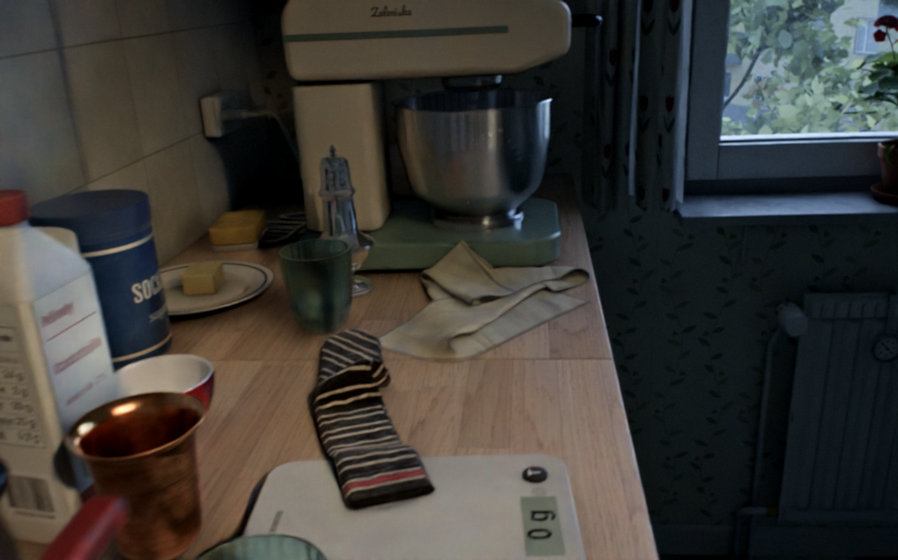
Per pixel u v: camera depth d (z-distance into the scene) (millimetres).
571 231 1186
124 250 774
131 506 495
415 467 573
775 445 1746
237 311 945
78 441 502
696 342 1676
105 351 552
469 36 970
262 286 968
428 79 1532
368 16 972
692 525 1838
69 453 520
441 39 974
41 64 841
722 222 1501
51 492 527
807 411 1625
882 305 1526
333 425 670
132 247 781
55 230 701
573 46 1488
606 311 1669
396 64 989
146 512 499
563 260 1064
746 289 1626
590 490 581
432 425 677
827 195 1593
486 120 965
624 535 533
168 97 1140
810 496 1692
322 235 964
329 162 955
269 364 805
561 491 551
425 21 968
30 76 822
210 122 1250
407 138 1017
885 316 1533
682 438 1760
